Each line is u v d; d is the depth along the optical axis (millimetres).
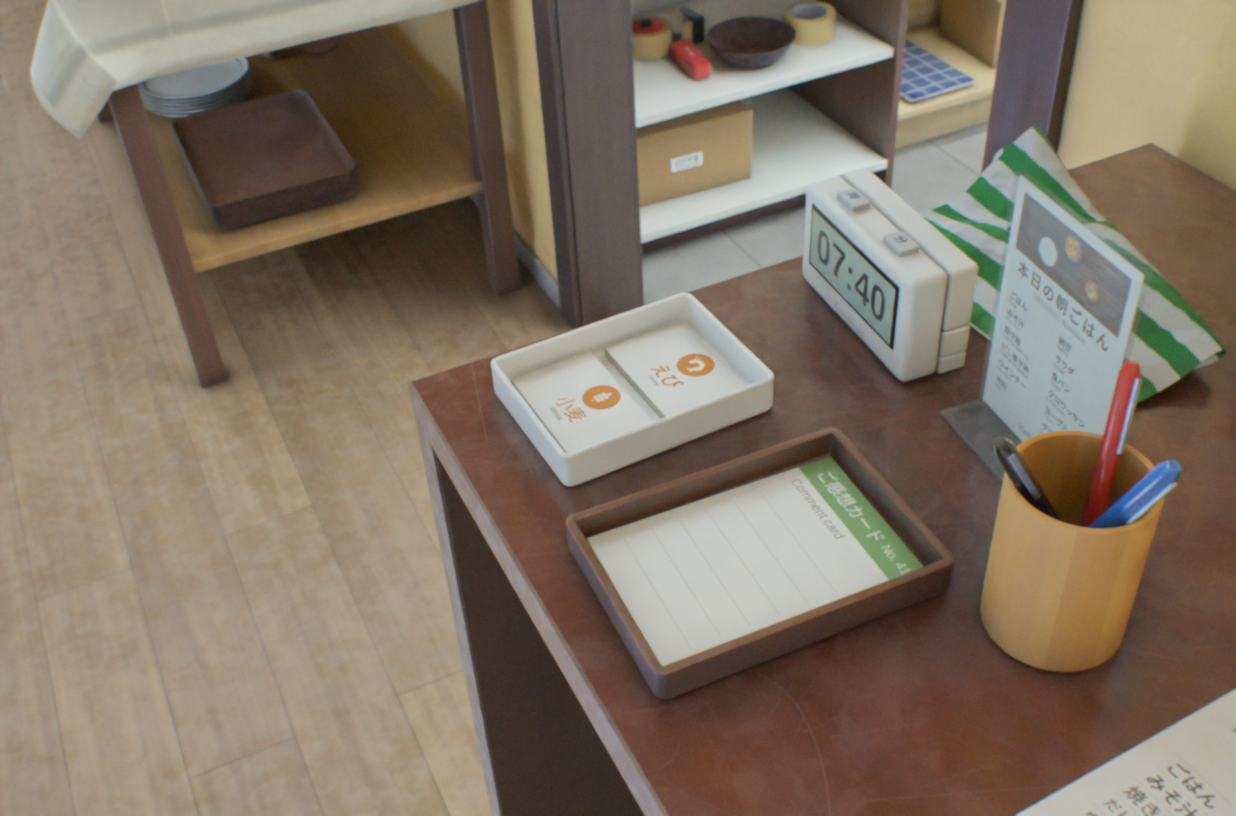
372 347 2544
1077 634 607
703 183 2763
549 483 748
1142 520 568
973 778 585
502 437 781
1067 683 621
